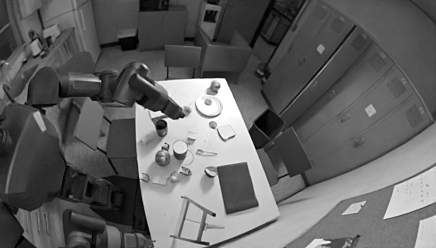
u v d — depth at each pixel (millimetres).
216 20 2323
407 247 76
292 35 2095
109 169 1314
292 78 1860
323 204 739
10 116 107
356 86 1076
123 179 1184
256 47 3615
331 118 1429
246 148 1055
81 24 1111
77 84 328
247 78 2710
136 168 1424
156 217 682
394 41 708
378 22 788
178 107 494
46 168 214
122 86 315
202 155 937
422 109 474
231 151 1010
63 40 888
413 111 564
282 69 1992
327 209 619
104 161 1331
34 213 435
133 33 1997
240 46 1984
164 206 725
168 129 955
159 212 700
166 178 781
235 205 822
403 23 490
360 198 462
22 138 132
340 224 370
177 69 2320
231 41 2151
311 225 496
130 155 1053
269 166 1368
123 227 1093
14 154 105
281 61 1971
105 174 1273
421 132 501
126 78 317
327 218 486
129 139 1110
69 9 781
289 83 1931
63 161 322
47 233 494
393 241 124
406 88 592
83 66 1075
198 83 1240
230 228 761
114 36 2082
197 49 1382
